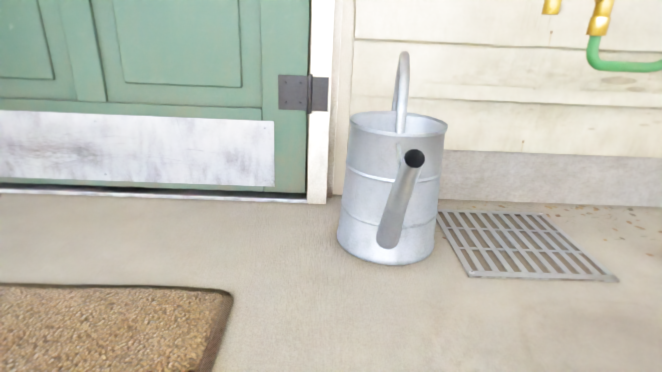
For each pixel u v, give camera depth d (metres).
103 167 0.868
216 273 0.642
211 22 0.758
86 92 0.806
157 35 0.767
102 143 0.847
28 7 0.746
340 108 0.879
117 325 0.505
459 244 0.760
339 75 0.851
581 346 0.526
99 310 0.529
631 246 0.784
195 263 0.665
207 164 0.867
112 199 0.881
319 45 0.770
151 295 0.560
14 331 0.489
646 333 0.554
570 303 0.609
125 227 0.768
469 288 0.633
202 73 0.795
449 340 0.525
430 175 0.644
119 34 0.765
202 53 0.780
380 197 0.644
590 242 0.792
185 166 0.869
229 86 0.806
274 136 0.845
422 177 0.635
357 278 0.646
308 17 0.754
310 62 0.840
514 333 0.543
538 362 0.497
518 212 0.898
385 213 0.542
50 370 0.439
